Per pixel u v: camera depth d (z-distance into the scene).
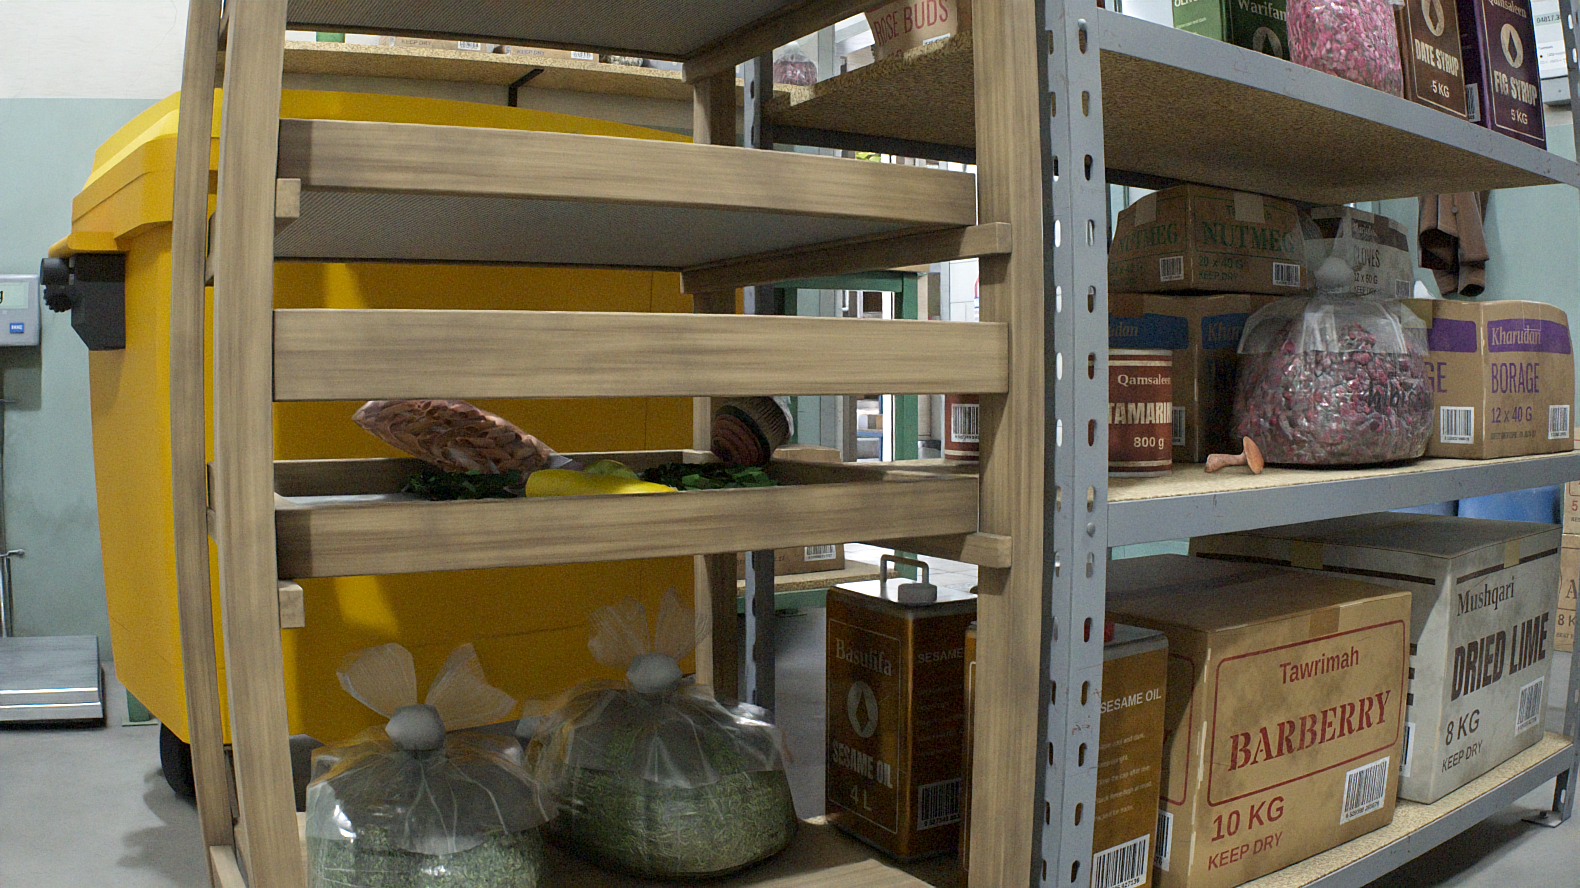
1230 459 1.200
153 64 2.560
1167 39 0.983
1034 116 0.909
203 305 1.043
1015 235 0.900
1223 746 1.109
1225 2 1.546
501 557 0.750
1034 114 0.909
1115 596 1.292
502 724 2.233
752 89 1.345
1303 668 1.157
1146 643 1.064
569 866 1.028
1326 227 1.551
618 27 1.182
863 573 2.886
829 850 1.076
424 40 2.696
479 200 0.795
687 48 1.269
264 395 0.646
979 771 0.934
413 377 0.692
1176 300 1.382
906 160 7.418
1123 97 1.201
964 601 1.282
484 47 2.774
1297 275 1.458
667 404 1.778
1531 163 1.332
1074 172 0.929
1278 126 1.296
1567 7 1.462
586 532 0.777
